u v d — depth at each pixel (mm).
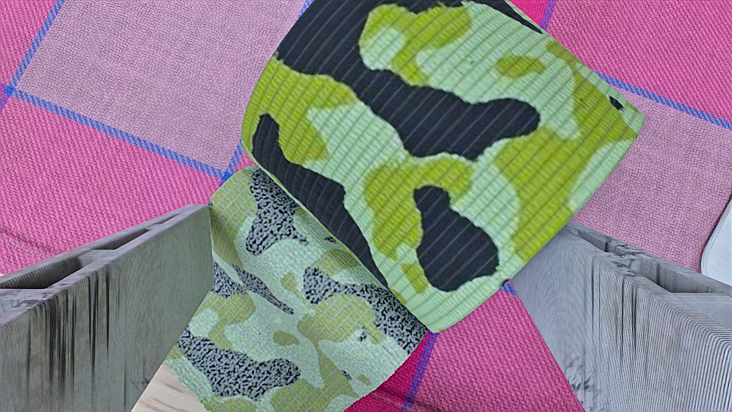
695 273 62
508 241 77
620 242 76
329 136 84
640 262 69
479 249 79
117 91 136
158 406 124
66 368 55
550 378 124
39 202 130
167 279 84
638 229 132
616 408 62
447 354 125
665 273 64
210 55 139
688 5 145
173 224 87
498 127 78
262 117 90
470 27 82
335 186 88
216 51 139
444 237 81
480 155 78
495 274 79
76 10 140
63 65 137
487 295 81
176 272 88
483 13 84
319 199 92
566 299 78
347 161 84
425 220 81
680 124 138
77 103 135
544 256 88
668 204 134
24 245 128
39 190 130
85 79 137
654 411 54
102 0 141
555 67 83
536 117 78
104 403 64
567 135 78
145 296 75
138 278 73
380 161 82
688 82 141
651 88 140
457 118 78
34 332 50
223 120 135
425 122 79
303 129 86
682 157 136
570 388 124
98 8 141
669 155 136
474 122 78
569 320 77
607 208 133
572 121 79
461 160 78
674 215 133
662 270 65
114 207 130
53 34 139
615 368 62
